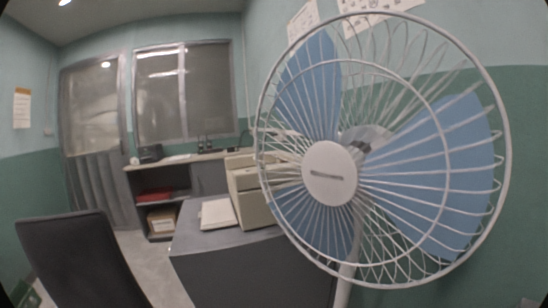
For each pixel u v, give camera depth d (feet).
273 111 4.024
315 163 0.702
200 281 1.481
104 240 0.953
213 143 6.171
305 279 1.957
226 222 1.944
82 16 2.514
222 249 1.537
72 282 0.609
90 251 0.833
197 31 5.427
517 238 0.294
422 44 0.907
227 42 5.962
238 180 1.713
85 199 4.404
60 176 3.784
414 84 1.072
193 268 1.447
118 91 4.669
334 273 0.870
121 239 4.522
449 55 0.738
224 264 1.558
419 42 0.924
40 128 2.671
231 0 4.971
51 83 3.030
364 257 1.760
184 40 5.317
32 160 2.192
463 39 0.593
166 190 5.539
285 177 1.885
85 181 4.419
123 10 3.522
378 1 1.104
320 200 0.713
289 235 1.136
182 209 2.414
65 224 0.726
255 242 1.650
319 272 2.025
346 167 0.600
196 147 5.972
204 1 4.702
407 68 1.095
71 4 1.668
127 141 5.019
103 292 0.802
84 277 0.725
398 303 1.181
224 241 1.657
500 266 0.353
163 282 3.096
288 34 2.789
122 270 0.998
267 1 3.408
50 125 3.281
